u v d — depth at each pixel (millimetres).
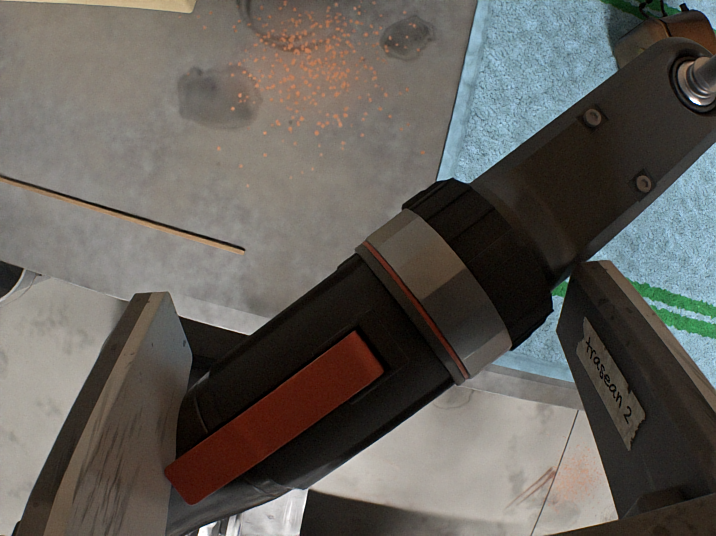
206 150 328
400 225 96
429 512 1247
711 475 51
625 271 334
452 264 87
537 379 340
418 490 1243
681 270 335
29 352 1205
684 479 56
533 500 1253
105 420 67
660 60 99
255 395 89
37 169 326
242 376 92
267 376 90
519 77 327
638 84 99
